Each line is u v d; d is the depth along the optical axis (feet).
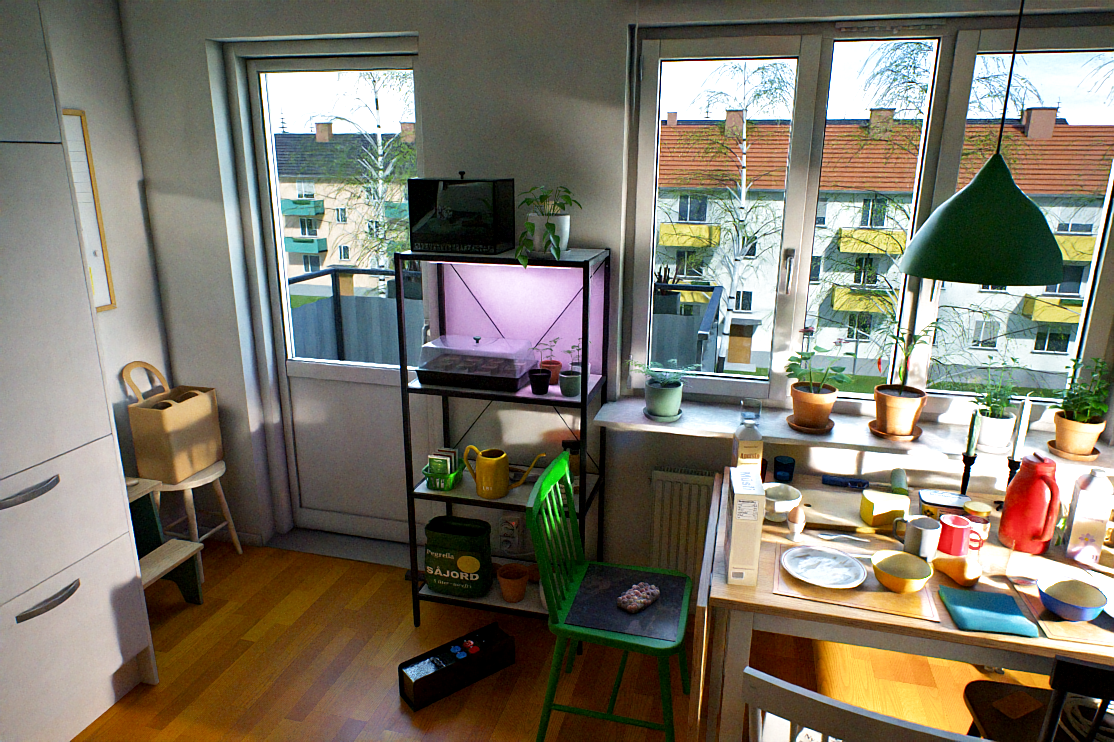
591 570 7.772
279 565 10.605
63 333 6.716
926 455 7.608
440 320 9.248
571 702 7.976
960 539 6.241
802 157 8.011
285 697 8.008
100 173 9.254
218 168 9.587
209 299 10.168
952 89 7.491
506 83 8.373
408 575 10.232
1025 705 5.871
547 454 9.504
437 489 8.784
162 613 9.462
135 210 9.820
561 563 7.335
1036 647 5.129
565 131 8.351
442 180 7.822
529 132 8.456
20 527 6.459
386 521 11.059
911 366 8.308
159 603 9.674
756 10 7.545
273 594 9.897
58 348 6.679
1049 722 4.748
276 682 8.236
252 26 8.950
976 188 5.411
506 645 8.433
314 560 10.745
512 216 8.245
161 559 9.168
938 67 7.533
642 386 9.169
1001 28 7.309
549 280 8.870
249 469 10.790
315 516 11.370
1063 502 6.777
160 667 8.461
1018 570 6.066
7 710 6.476
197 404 10.001
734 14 7.605
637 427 8.323
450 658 8.138
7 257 6.156
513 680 8.305
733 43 7.881
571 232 8.646
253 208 10.039
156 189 9.908
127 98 9.557
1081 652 5.062
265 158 9.968
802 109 7.885
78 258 6.805
